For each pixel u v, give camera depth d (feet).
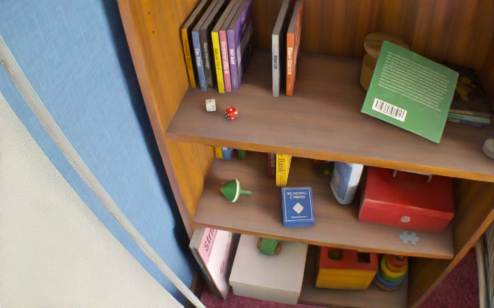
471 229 2.122
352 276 3.161
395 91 1.849
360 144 1.885
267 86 2.235
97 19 1.512
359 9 2.140
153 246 2.500
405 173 2.524
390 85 1.851
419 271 3.086
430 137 1.835
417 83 1.831
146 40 1.636
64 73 1.363
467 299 3.407
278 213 2.684
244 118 2.055
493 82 1.987
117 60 1.753
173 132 2.013
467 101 1.933
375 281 3.384
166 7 1.774
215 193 2.832
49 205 0.630
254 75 2.316
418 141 1.879
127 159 2.011
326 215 2.648
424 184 2.448
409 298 3.203
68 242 0.669
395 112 1.854
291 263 3.236
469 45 2.088
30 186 0.587
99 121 1.683
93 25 1.493
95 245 0.759
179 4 1.923
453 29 2.045
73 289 0.662
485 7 1.857
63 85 1.371
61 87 1.360
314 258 3.654
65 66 1.361
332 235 2.535
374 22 2.179
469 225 2.167
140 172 2.192
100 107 1.673
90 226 0.768
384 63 1.850
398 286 3.320
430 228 2.449
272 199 2.769
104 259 0.775
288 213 2.606
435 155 1.807
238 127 2.011
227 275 3.410
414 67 1.829
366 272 3.073
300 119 2.028
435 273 2.652
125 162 1.993
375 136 1.918
